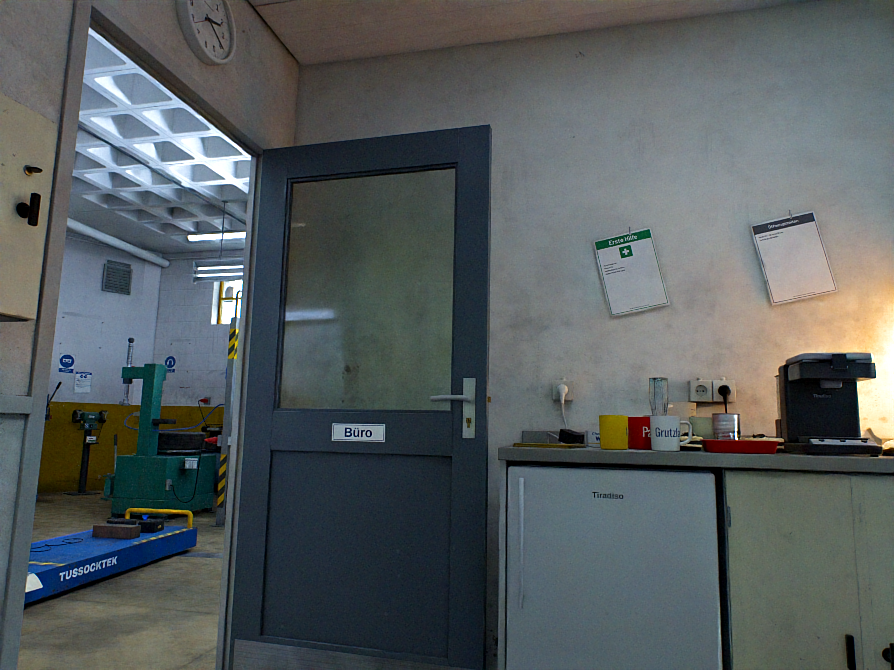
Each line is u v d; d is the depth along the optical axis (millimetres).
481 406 2112
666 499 1678
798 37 2342
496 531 2341
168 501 6294
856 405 1786
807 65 2320
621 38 2504
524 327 2428
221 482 6069
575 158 2477
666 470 1724
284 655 2171
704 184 2345
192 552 4725
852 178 2227
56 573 3408
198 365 9490
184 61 2053
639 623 1649
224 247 9528
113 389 9220
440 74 2671
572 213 2448
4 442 1415
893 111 2227
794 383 1831
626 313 2334
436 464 2137
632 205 2397
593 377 2339
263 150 2500
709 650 1602
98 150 6373
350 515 2194
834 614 1569
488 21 2505
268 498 2282
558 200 2469
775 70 2344
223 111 2243
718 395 2186
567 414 2342
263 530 2262
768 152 2308
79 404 8857
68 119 1583
